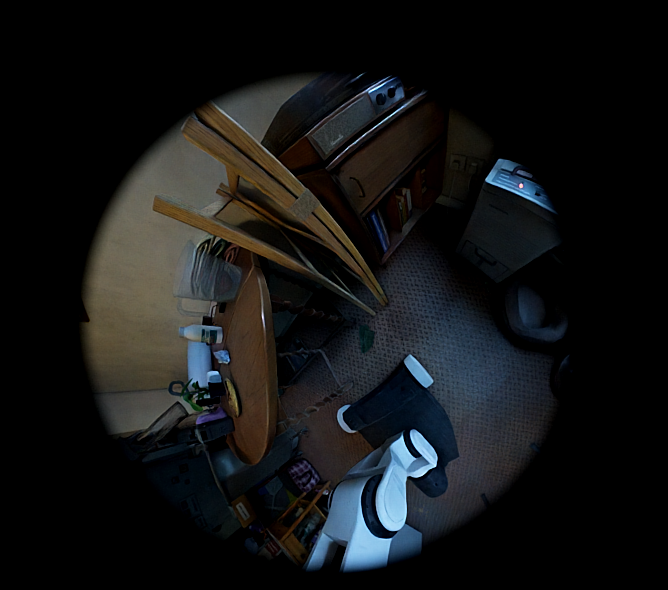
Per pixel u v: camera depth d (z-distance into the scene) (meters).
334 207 0.379
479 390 0.374
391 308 0.748
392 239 0.631
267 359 0.153
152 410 0.358
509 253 0.205
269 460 0.595
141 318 0.270
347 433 0.776
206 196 0.235
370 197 0.317
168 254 0.261
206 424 0.191
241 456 0.248
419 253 0.658
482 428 0.301
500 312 0.337
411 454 0.283
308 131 0.106
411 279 0.687
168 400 0.510
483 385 0.366
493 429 0.259
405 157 0.217
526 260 0.152
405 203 0.459
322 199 0.362
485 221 0.217
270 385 0.150
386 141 0.161
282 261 0.214
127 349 0.239
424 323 0.626
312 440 0.940
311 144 0.129
